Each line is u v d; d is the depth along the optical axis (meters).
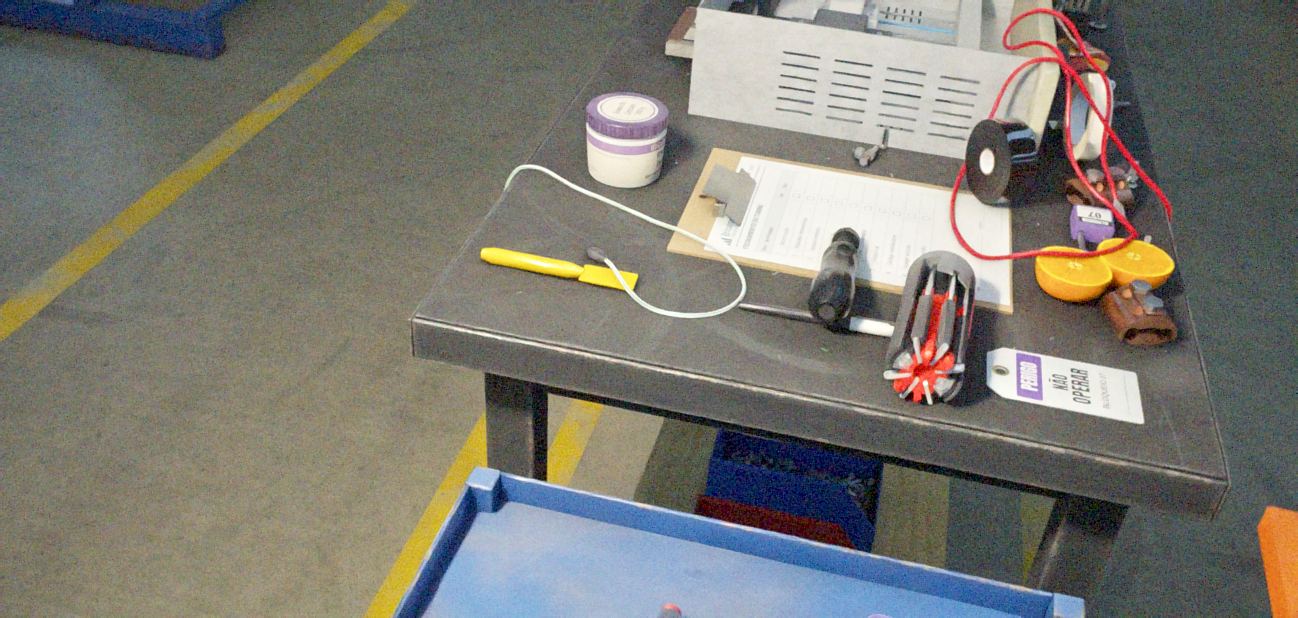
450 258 2.568
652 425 2.152
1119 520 1.018
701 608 0.802
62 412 2.071
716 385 0.977
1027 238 1.202
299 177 2.817
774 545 0.835
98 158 2.826
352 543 1.864
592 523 0.862
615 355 0.991
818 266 1.123
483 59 3.470
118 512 1.885
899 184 1.272
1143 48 3.918
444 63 3.427
